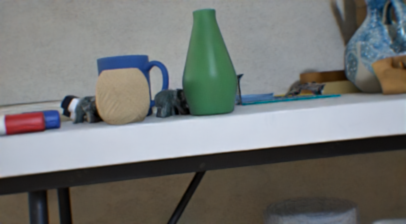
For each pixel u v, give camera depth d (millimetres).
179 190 1285
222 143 656
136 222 1269
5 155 611
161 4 1263
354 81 989
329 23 1340
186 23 1275
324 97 942
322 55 1340
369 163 1371
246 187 1315
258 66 1311
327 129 680
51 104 905
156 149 642
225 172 1304
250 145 663
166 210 1281
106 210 1256
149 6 1258
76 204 1243
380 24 965
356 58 966
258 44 1309
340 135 683
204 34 695
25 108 890
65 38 1226
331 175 1354
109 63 789
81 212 1245
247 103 917
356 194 1368
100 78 671
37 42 1216
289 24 1322
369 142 753
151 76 1264
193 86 689
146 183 1270
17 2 1206
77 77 1234
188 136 648
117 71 663
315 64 1337
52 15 1220
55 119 687
